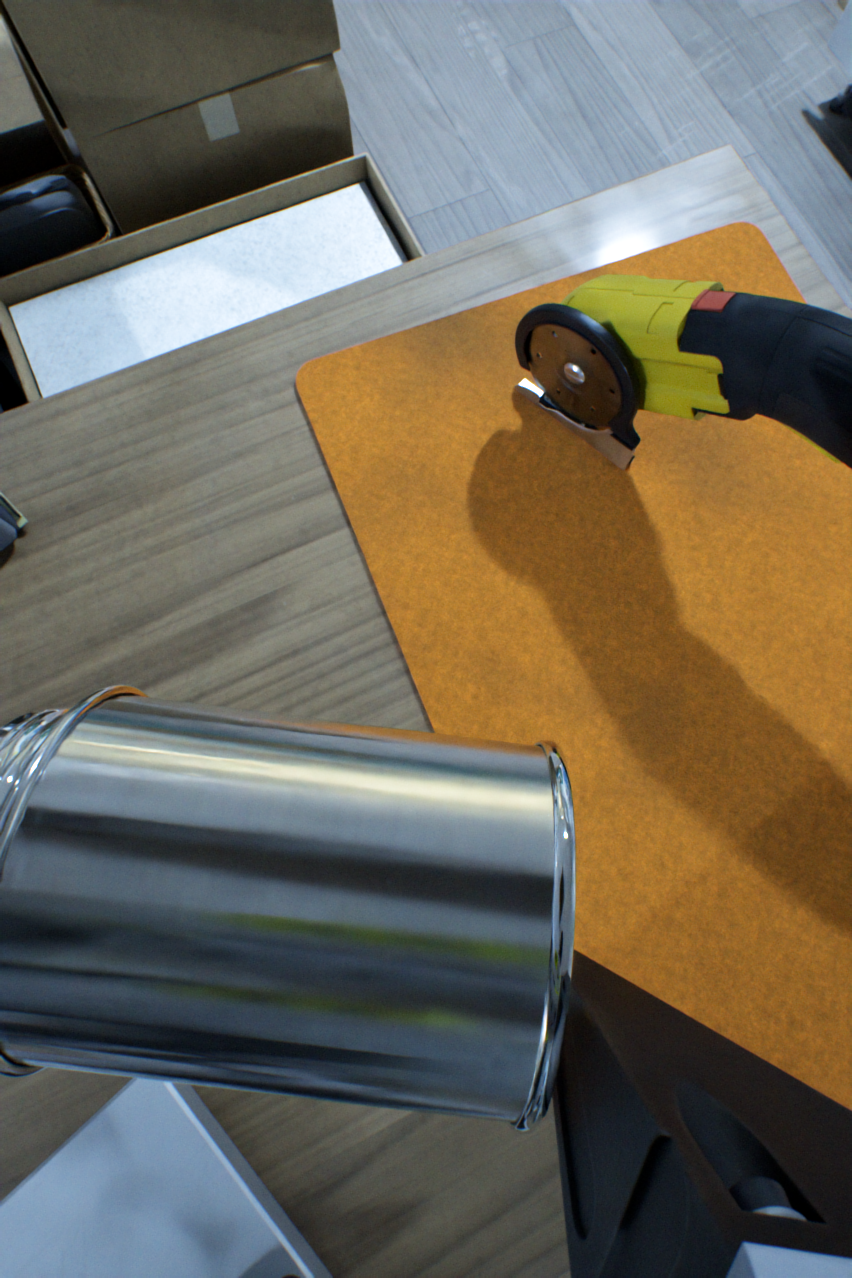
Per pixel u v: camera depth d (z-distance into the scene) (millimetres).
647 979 323
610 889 333
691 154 1417
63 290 1098
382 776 97
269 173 1159
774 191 1401
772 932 331
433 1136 306
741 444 397
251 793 92
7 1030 87
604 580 373
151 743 97
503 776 100
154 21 898
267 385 399
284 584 369
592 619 367
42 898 85
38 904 84
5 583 363
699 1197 58
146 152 1039
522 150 1403
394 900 86
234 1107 306
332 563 373
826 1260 52
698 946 328
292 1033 85
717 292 294
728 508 386
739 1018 320
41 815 88
